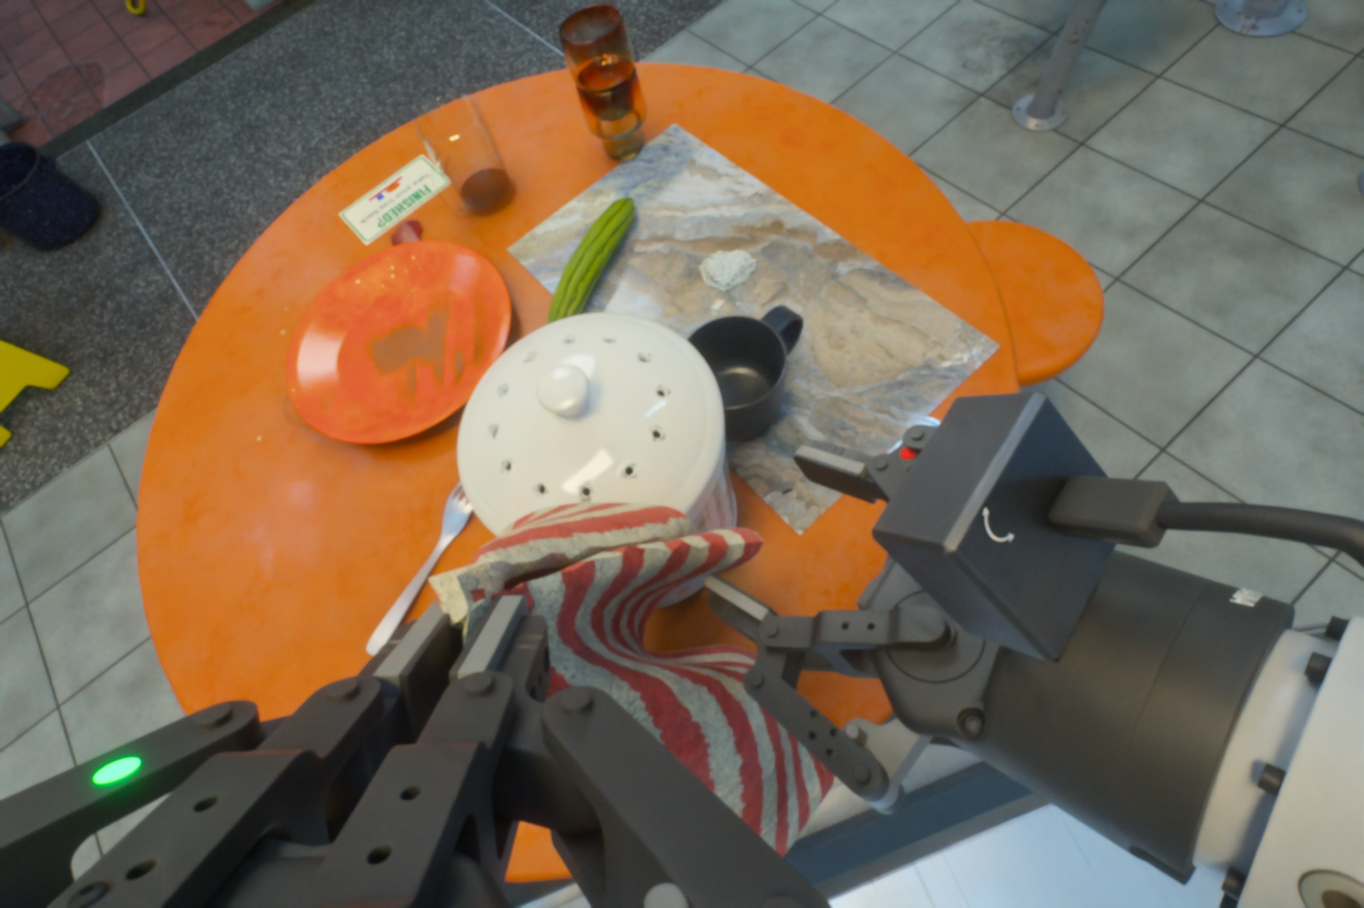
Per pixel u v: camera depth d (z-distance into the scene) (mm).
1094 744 146
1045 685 155
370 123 2039
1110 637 150
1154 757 138
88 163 2178
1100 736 145
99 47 2483
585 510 282
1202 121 1527
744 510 526
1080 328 871
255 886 71
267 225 1911
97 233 2015
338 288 676
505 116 785
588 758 89
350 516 582
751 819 315
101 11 2596
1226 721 131
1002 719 163
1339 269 1319
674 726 213
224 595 569
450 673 114
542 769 98
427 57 2140
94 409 1705
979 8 1812
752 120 714
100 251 1976
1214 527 102
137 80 2348
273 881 72
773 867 70
